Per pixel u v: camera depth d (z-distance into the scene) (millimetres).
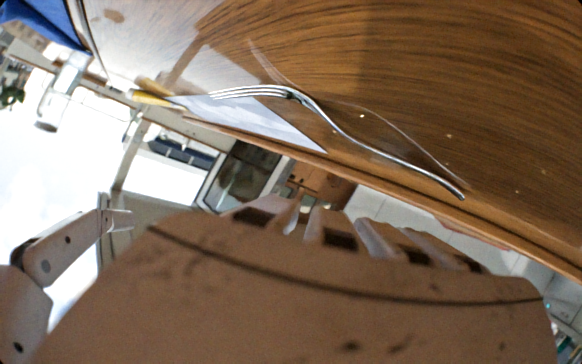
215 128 567
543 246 111
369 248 59
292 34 58
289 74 93
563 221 53
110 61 173
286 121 198
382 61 54
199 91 207
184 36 80
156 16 60
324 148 252
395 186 250
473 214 186
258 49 77
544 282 653
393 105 79
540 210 69
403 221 1606
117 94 1939
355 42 51
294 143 300
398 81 61
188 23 65
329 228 53
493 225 164
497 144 57
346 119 124
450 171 115
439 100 58
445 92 52
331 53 62
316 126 171
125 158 2406
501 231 155
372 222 75
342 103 103
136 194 2752
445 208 205
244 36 69
